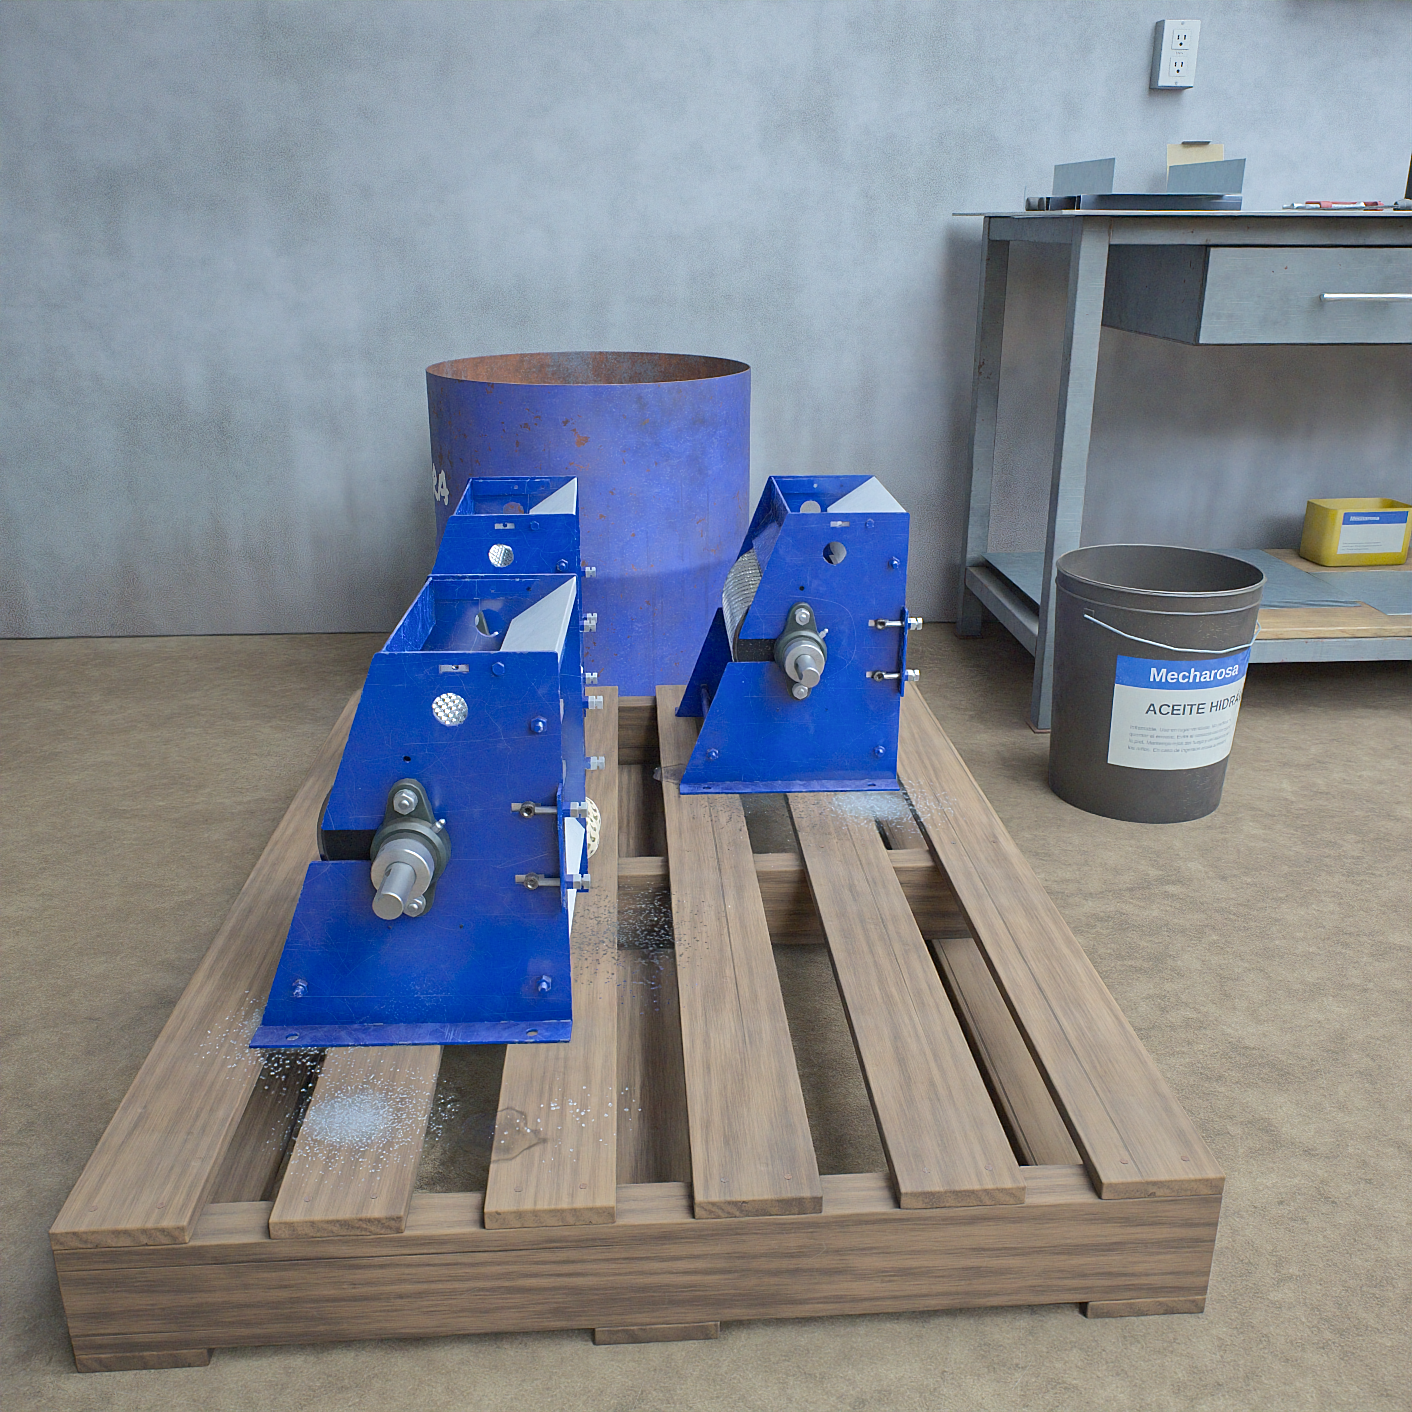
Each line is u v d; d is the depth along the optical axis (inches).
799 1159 41.66
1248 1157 50.00
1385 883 70.77
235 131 99.06
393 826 44.65
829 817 65.57
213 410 105.76
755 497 111.25
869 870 60.23
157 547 109.13
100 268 101.61
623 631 87.71
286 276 102.75
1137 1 100.42
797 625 66.01
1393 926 66.45
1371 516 105.50
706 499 87.98
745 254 104.61
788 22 99.21
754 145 101.95
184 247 101.53
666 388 83.55
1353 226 81.55
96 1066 55.14
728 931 55.02
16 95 97.22
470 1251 39.91
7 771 84.52
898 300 106.63
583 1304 40.91
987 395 105.21
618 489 84.47
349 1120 43.36
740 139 101.73
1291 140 104.61
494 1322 40.90
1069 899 68.99
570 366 103.13
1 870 71.68
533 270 103.89
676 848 62.28
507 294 104.36
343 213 101.51
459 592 53.24
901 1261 41.22
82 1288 39.36
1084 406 84.06
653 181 102.31
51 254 101.03
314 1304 40.17
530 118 100.19
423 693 44.08
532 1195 40.09
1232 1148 50.48
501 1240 39.86
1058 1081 45.49
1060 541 86.98
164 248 101.45
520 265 103.69
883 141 102.50
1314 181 105.79
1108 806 78.17
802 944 64.61
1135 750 76.19
